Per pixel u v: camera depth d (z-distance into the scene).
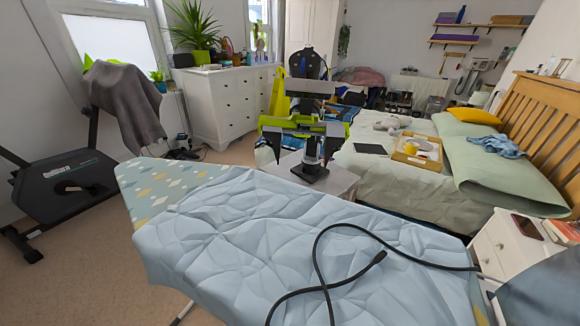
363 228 0.510
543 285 0.297
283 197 0.607
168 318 1.051
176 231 0.484
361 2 3.631
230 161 2.393
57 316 1.036
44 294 1.118
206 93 2.231
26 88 1.414
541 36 1.814
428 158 1.460
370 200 1.513
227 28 2.824
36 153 1.538
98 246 1.379
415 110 4.035
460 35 3.113
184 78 2.276
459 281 0.413
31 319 1.020
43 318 1.026
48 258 1.291
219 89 2.278
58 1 1.513
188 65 2.237
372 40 3.818
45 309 1.059
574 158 1.125
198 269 0.407
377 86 3.804
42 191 1.331
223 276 0.399
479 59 3.232
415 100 3.866
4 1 1.249
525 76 1.662
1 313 1.035
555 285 0.281
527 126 1.561
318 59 0.371
